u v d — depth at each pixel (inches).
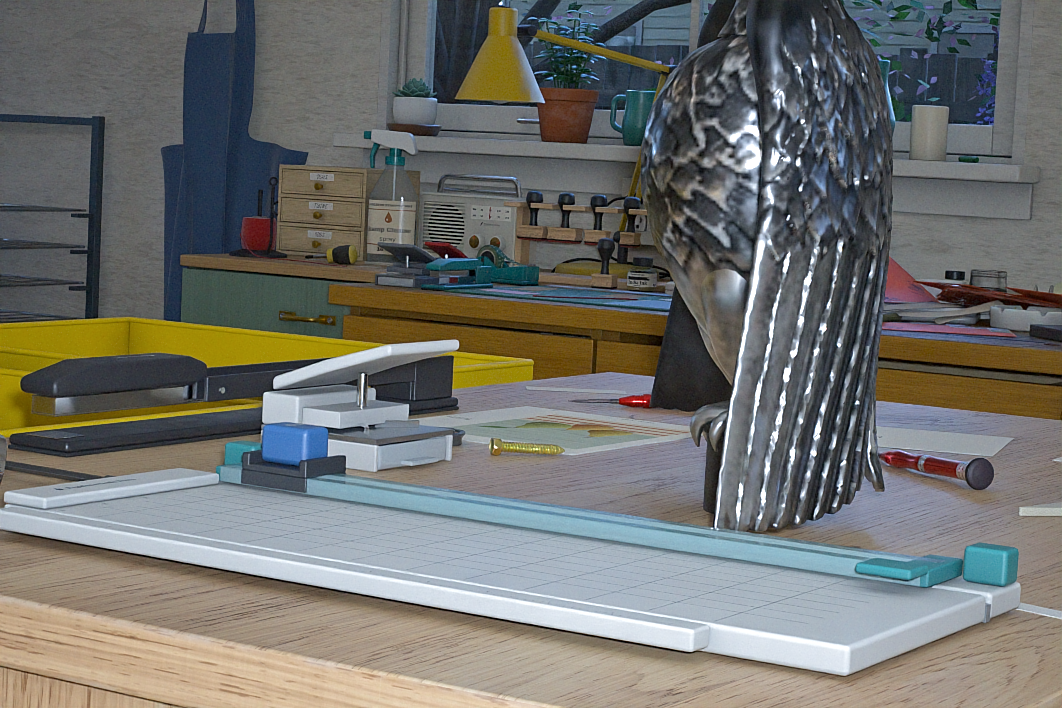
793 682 29.65
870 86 39.82
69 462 45.81
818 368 38.91
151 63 187.22
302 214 168.42
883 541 41.14
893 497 46.67
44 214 194.23
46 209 185.50
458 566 34.04
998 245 149.95
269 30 180.67
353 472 46.43
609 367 127.97
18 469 43.00
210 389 50.26
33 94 194.27
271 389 52.06
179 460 46.87
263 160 180.82
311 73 178.70
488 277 140.31
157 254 187.82
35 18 193.76
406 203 163.42
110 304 190.77
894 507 45.30
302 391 48.42
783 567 35.30
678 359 49.35
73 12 191.46
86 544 35.96
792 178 38.02
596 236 149.27
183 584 34.07
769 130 37.98
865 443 41.32
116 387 47.96
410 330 134.95
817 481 39.11
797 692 29.10
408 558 34.49
